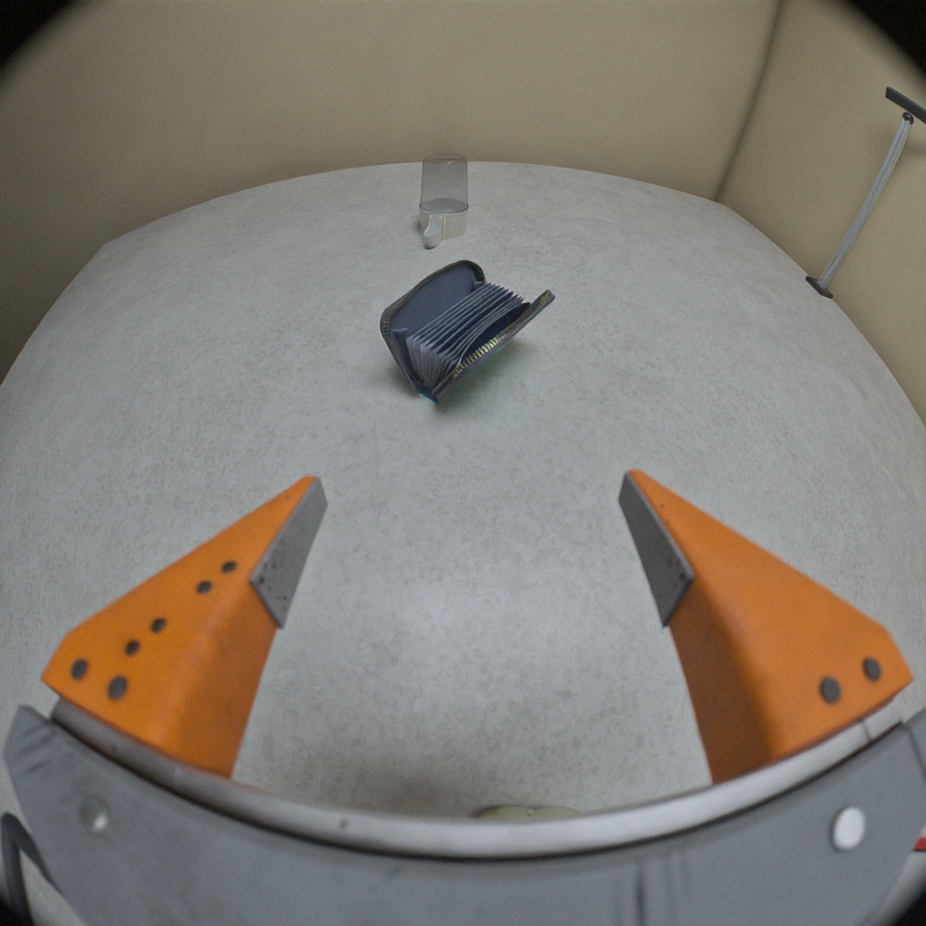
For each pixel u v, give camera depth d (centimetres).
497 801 16.2
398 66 47.5
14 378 31.7
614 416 29.3
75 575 20.0
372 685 19.2
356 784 16.3
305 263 39.7
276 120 52.0
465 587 22.3
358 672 19.5
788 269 55.8
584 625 21.3
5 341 60.7
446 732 18.1
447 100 56.7
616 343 34.0
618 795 16.1
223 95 41.8
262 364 30.8
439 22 38.8
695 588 5.8
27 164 26.2
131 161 44.7
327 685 19.0
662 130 63.2
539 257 41.7
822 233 51.5
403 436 27.4
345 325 33.5
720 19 27.9
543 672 19.9
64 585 19.5
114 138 37.2
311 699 18.5
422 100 55.9
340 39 38.8
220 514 23.7
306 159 62.9
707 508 25.6
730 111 53.3
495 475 26.1
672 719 18.3
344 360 31.1
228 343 32.4
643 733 18.0
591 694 19.3
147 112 36.5
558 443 27.7
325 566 22.5
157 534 22.5
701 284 43.2
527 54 47.0
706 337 36.4
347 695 18.8
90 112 27.6
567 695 19.3
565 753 17.6
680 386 31.8
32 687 14.6
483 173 60.0
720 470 27.4
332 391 29.3
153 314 35.8
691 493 26.1
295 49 38.1
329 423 27.7
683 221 57.4
